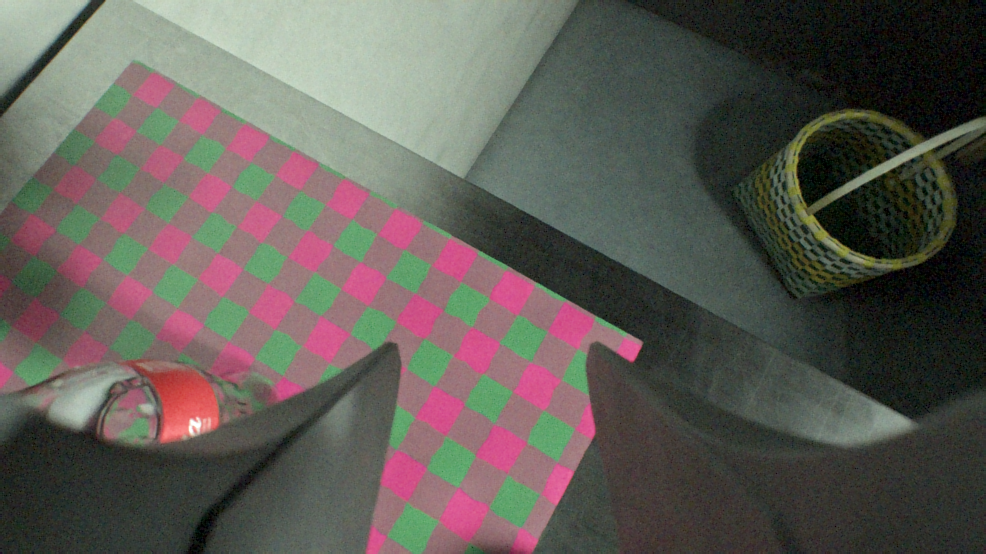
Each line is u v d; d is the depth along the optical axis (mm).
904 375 1295
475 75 1147
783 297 1351
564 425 288
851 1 1239
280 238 319
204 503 55
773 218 1252
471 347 300
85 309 311
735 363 295
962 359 1301
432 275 311
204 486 55
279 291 311
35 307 312
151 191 329
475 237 317
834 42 1351
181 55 355
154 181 331
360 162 332
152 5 433
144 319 309
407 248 316
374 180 329
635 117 1491
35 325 309
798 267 1254
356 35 698
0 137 343
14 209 328
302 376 298
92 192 330
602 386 128
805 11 1320
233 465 61
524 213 321
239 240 320
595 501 279
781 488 55
